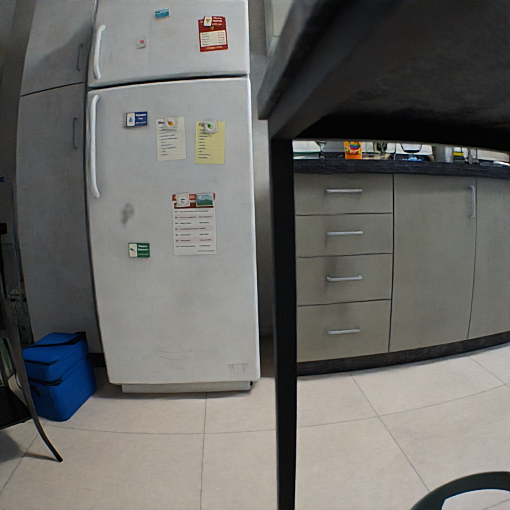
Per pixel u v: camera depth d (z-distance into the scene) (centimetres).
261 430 126.0
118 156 131.0
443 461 96.4
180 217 136.1
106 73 125.8
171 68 127.9
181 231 136.8
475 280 160.3
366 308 157.0
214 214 136.9
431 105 33.1
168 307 140.4
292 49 20.3
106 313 138.7
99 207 133.0
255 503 89.0
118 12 122.0
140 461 106.3
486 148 43.1
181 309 140.9
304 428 126.0
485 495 74.9
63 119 150.6
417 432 115.3
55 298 161.7
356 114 40.1
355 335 158.4
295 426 46.1
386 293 156.9
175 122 130.7
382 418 127.5
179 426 128.4
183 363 144.0
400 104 33.8
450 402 130.6
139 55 126.0
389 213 152.3
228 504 88.6
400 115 39.4
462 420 116.6
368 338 159.1
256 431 125.5
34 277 159.4
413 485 88.6
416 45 12.0
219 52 128.5
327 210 149.7
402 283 156.9
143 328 140.7
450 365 162.0
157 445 116.0
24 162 151.4
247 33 128.7
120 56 125.3
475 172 150.6
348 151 149.2
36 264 158.6
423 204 152.8
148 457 108.9
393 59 14.0
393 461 101.9
